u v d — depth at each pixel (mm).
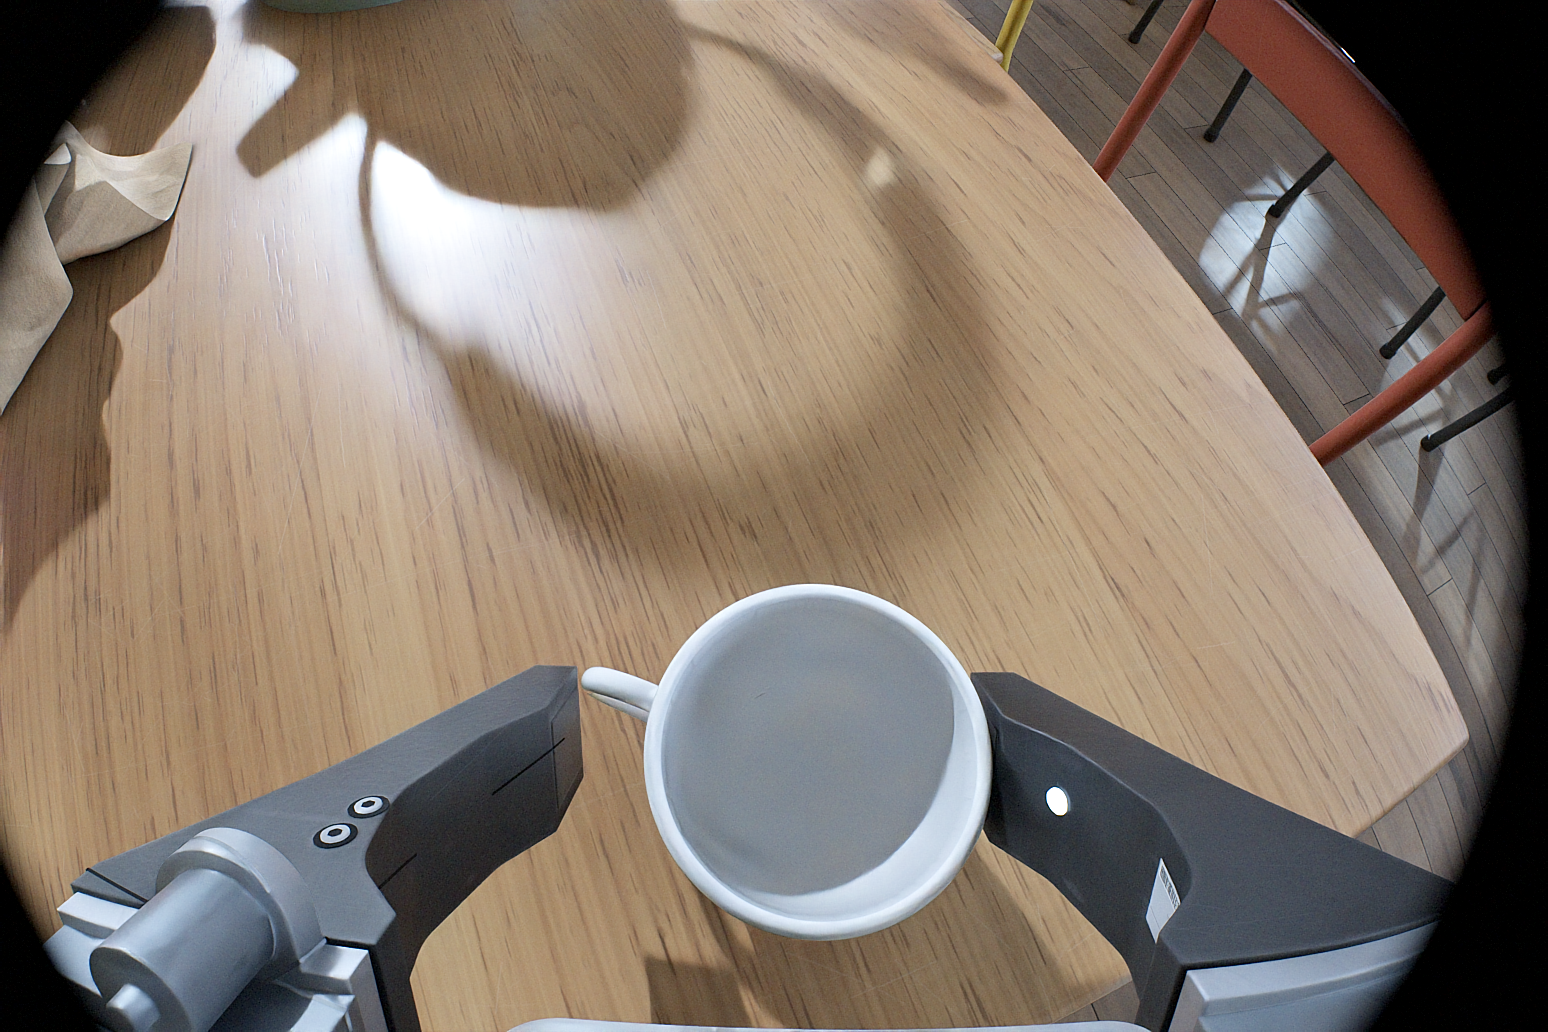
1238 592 186
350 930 66
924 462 202
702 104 261
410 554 192
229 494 199
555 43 279
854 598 129
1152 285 227
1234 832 80
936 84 267
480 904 159
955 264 230
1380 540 1000
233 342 221
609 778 169
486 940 156
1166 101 1391
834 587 130
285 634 183
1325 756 169
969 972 153
